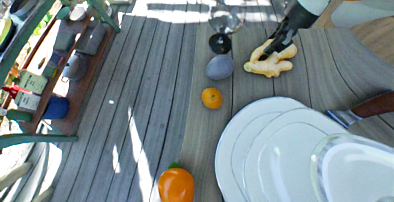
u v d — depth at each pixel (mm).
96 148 847
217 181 201
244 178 135
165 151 774
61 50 968
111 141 875
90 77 1134
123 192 616
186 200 161
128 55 1332
